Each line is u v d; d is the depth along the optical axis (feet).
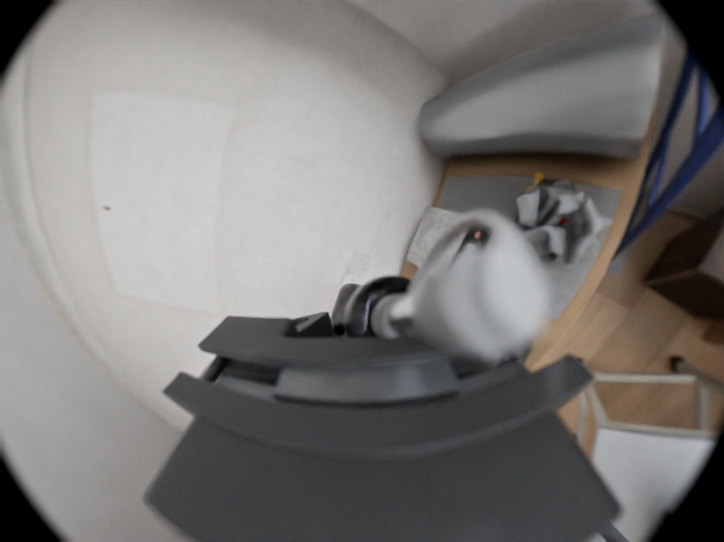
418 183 1.751
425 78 1.121
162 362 1.597
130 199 0.748
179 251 1.177
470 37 0.583
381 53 0.905
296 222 1.527
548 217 0.681
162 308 1.308
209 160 0.967
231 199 1.199
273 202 1.360
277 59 0.736
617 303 0.780
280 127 1.062
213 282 1.466
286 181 1.312
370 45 0.841
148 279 1.113
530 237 0.721
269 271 1.662
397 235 2.008
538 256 0.723
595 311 1.039
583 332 1.135
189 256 1.244
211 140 0.895
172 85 0.514
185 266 1.264
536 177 0.737
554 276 0.659
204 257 1.318
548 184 0.691
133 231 0.867
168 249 1.116
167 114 0.616
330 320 0.306
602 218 0.346
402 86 1.133
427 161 1.644
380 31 0.767
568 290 0.568
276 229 1.488
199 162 0.936
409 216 1.932
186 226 1.118
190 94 0.626
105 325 0.953
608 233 0.368
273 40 0.627
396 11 0.575
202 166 0.963
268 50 0.667
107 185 0.569
